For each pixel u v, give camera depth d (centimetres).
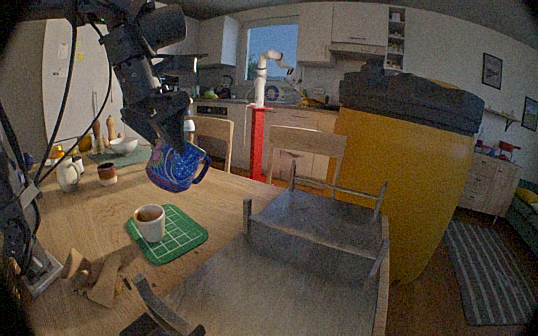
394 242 91.5
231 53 274.5
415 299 89.4
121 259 26.5
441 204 80.1
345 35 184.1
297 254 31.1
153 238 31.0
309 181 49.2
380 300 24.3
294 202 47.3
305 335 17.8
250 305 21.4
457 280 94.8
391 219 89.5
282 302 22.3
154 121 21.1
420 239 87.6
